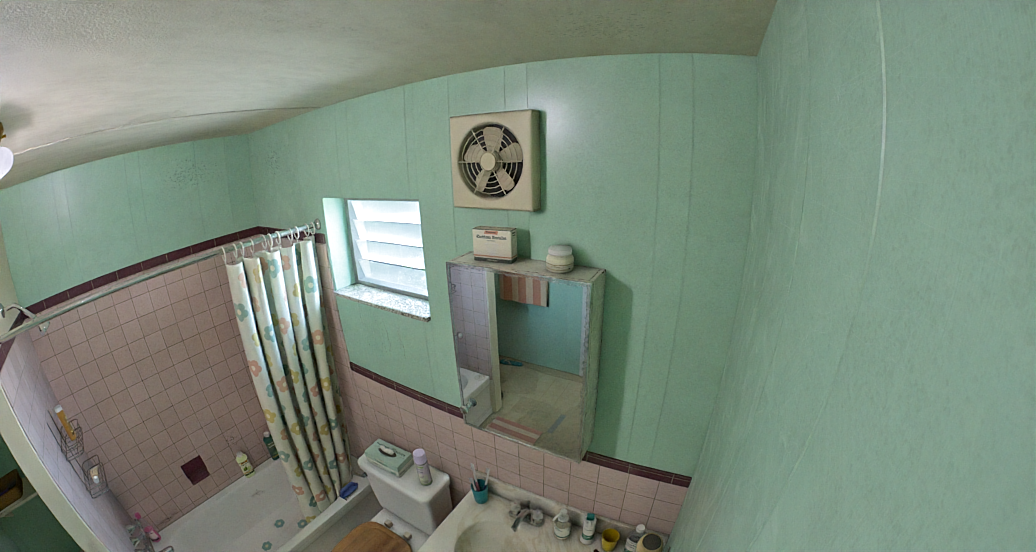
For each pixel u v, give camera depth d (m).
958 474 0.050
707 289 0.885
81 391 0.929
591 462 1.214
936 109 0.080
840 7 0.160
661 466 1.101
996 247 0.052
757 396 0.405
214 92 0.699
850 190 0.184
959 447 0.054
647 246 0.928
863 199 0.163
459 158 1.060
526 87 0.944
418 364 1.497
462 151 1.061
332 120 1.334
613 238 0.964
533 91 0.939
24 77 0.144
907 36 0.089
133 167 1.153
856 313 0.164
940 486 0.057
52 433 0.582
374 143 1.257
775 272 0.429
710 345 0.920
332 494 1.771
